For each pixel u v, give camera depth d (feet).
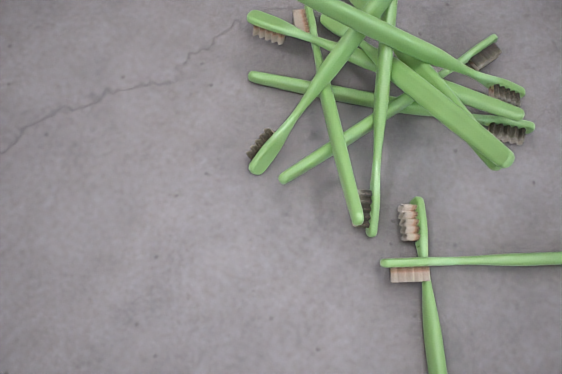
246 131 1.488
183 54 1.563
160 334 1.327
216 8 1.609
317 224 1.406
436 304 1.342
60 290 1.362
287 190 1.435
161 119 1.502
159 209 1.423
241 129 1.490
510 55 1.551
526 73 1.533
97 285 1.365
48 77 1.545
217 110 1.508
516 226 1.399
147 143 1.480
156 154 1.470
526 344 1.311
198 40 1.577
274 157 1.433
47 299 1.355
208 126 1.494
